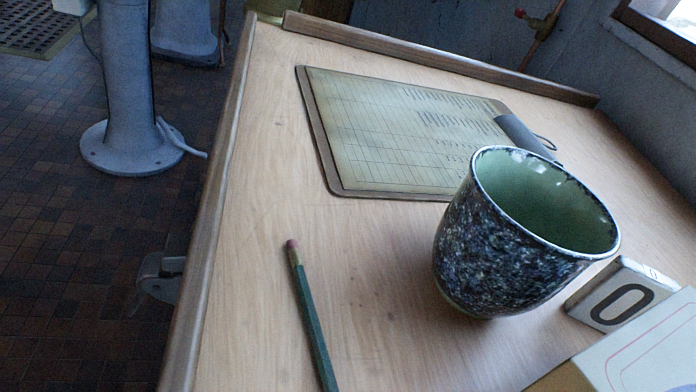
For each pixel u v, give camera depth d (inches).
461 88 22.58
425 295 10.39
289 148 13.37
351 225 11.51
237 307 8.54
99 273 44.50
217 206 9.16
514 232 7.65
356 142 14.59
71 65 71.75
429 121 17.73
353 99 17.08
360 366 8.39
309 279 9.66
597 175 19.40
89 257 45.54
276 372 7.77
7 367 35.24
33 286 41.20
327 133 14.45
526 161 10.20
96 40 80.61
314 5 79.05
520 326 10.57
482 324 10.23
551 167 10.10
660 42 24.28
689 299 7.70
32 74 66.57
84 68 72.26
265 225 10.51
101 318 40.97
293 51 19.37
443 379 8.74
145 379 38.06
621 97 26.73
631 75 26.29
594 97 26.61
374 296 9.87
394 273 10.63
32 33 75.23
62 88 66.23
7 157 52.35
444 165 15.27
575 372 5.63
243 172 11.79
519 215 11.02
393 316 9.59
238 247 9.72
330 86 17.35
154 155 59.05
